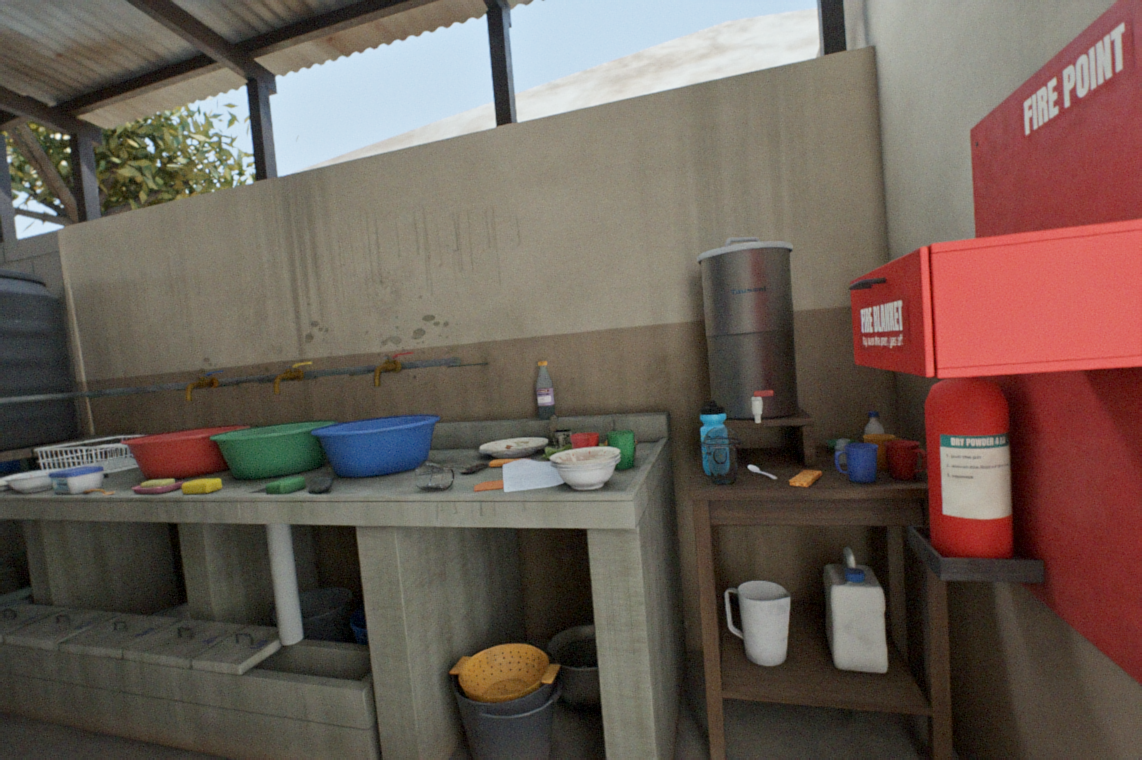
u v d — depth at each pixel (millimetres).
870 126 1652
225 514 1434
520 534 2095
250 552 2032
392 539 1336
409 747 1372
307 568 2296
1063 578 839
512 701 1330
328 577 2376
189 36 2077
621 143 1871
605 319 1935
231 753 1562
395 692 1370
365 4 2138
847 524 1260
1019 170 884
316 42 2378
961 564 926
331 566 2366
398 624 1351
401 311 2168
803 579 1811
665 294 1868
